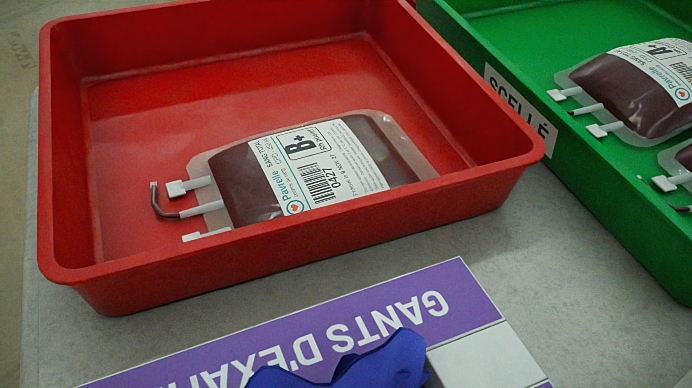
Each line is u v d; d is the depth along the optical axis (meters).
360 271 0.393
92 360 0.339
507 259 0.405
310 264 0.397
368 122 0.485
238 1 0.557
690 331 0.366
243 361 0.260
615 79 0.530
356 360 0.222
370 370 0.225
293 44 0.603
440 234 0.420
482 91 0.448
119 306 0.347
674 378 0.341
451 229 0.424
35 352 0.344
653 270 0.389
